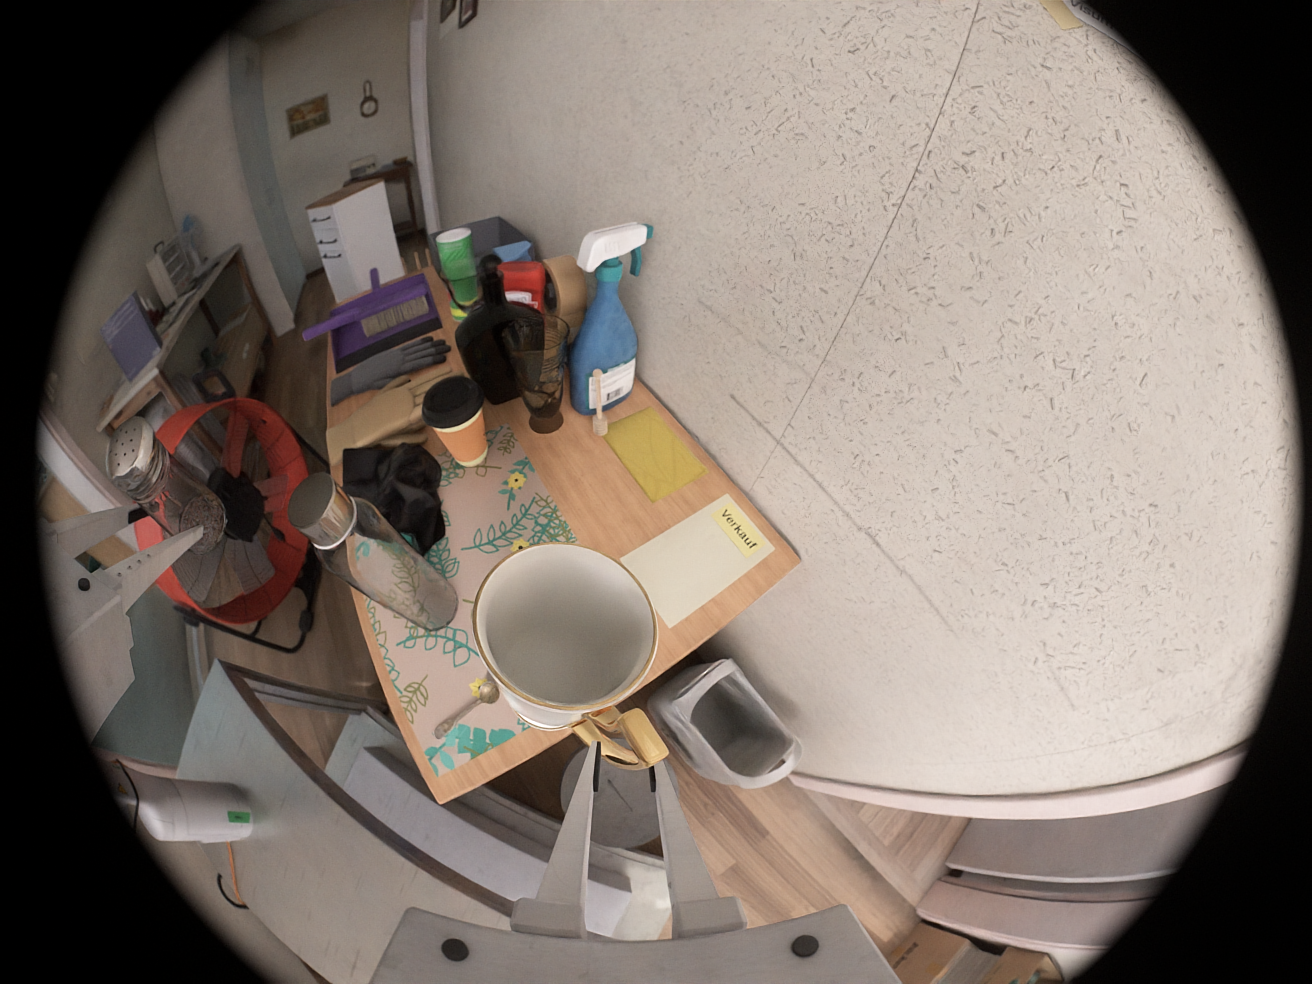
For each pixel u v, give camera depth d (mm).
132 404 362
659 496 491
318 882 169
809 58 166
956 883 575
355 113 1308
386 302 567
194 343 920
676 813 105
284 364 1488
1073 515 180
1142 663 125
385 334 600
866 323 277
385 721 701
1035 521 211
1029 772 242
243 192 789
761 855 754
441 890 237
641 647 171
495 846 528
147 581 51
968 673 309
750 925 607
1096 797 140
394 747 663
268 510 824
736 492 518
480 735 300
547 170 552
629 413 569
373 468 434
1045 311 152
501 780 791
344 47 755
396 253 1471
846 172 216
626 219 458
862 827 806
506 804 665
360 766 542
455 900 234
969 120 119
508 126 583
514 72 455
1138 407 113
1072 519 181
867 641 439
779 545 481
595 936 261
